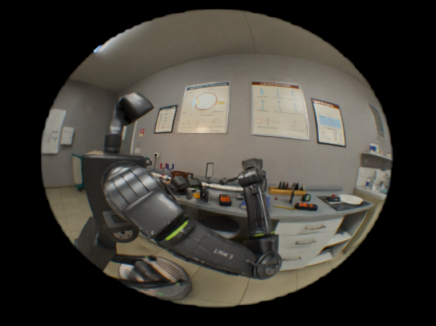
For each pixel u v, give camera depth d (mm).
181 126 1422
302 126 1000
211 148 1305
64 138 992
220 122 1271
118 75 1408
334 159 874
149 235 107
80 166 1421
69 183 1204
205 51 1186
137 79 1827
